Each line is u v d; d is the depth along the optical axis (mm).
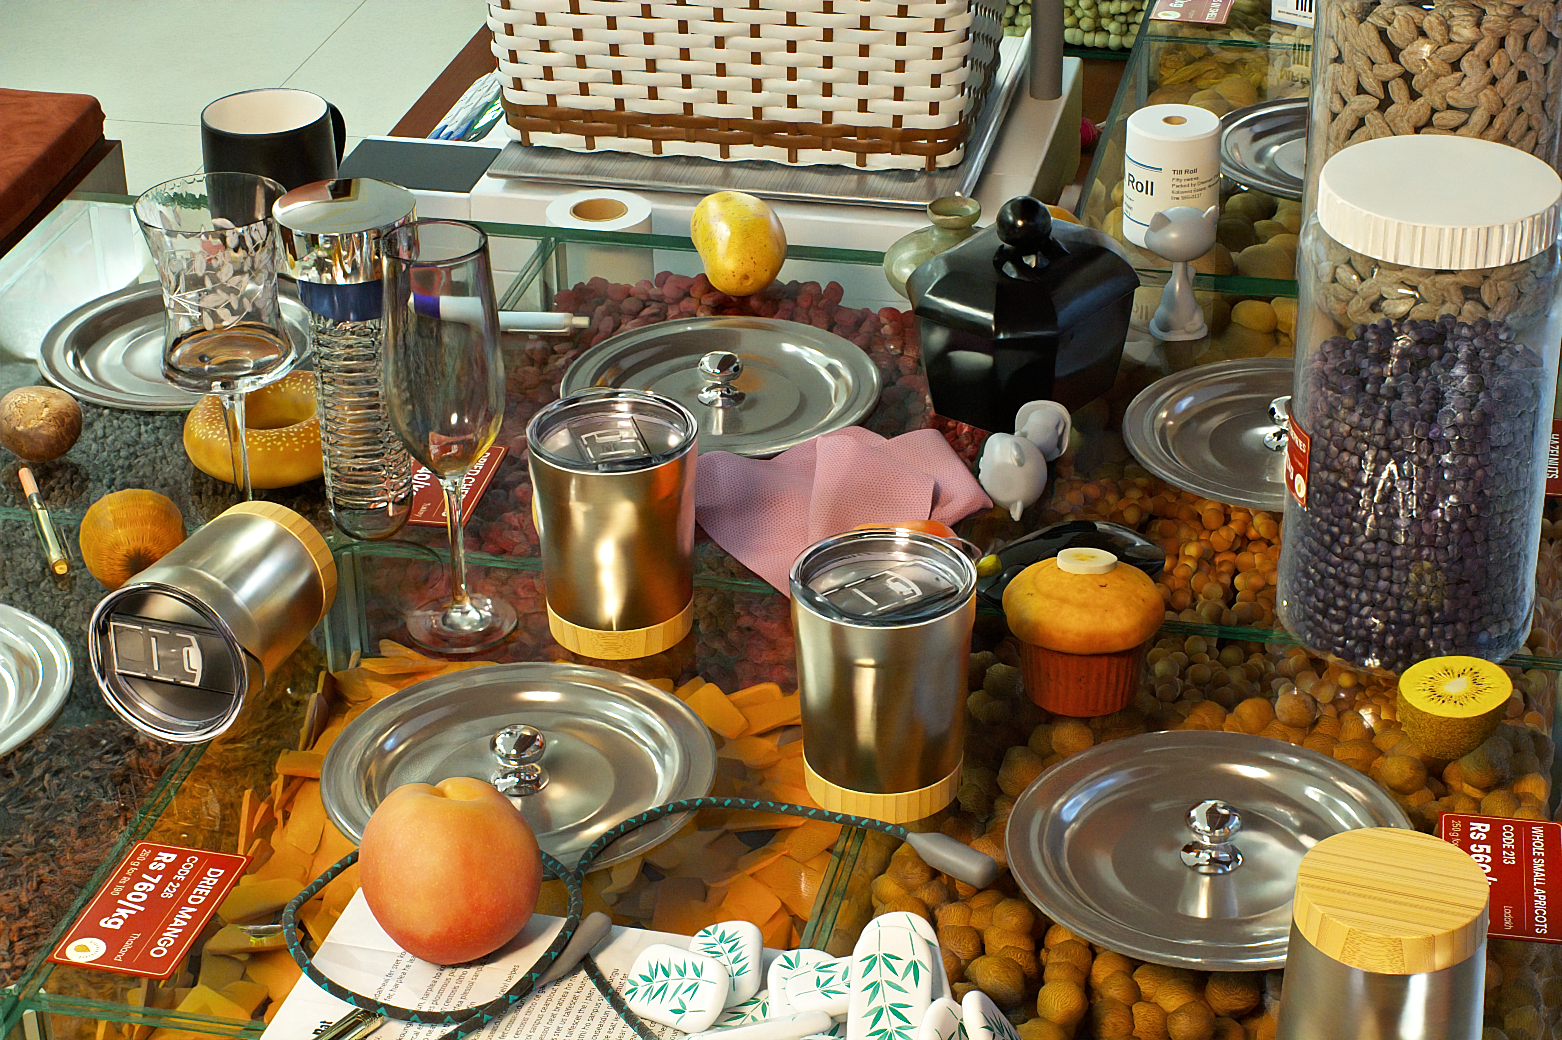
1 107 3411
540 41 2328
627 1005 1343
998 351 1769
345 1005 1352
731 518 1708
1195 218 1878
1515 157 1522
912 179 2316
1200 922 1407
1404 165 1515
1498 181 1496
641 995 1336
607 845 1451
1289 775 1496
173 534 1642
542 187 2357
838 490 1694
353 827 1467
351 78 4843
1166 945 1377
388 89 4799
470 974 1370
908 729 1438
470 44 2935
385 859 1339
